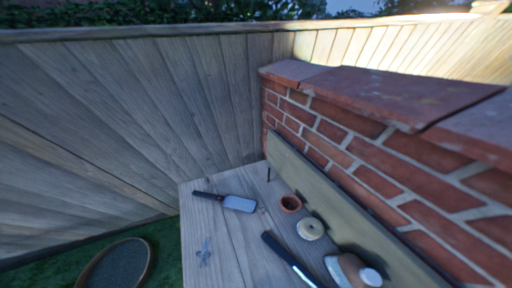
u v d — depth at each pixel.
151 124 0.624
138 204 1.049
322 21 0.553
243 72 0.600
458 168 0.210
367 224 0.356
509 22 0.974
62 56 0.394
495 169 0.181
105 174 0.733
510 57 1.381
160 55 0.467
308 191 0.573
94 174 0.710
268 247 0.544
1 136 0.472
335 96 0.321
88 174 0.698
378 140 0.298
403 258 0.301
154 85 0.519
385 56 0.803
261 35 0.521
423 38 0.806
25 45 0.357
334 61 0.714
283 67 0.534
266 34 0.526
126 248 1.170
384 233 0.328
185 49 0.475
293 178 0.657
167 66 0.496
